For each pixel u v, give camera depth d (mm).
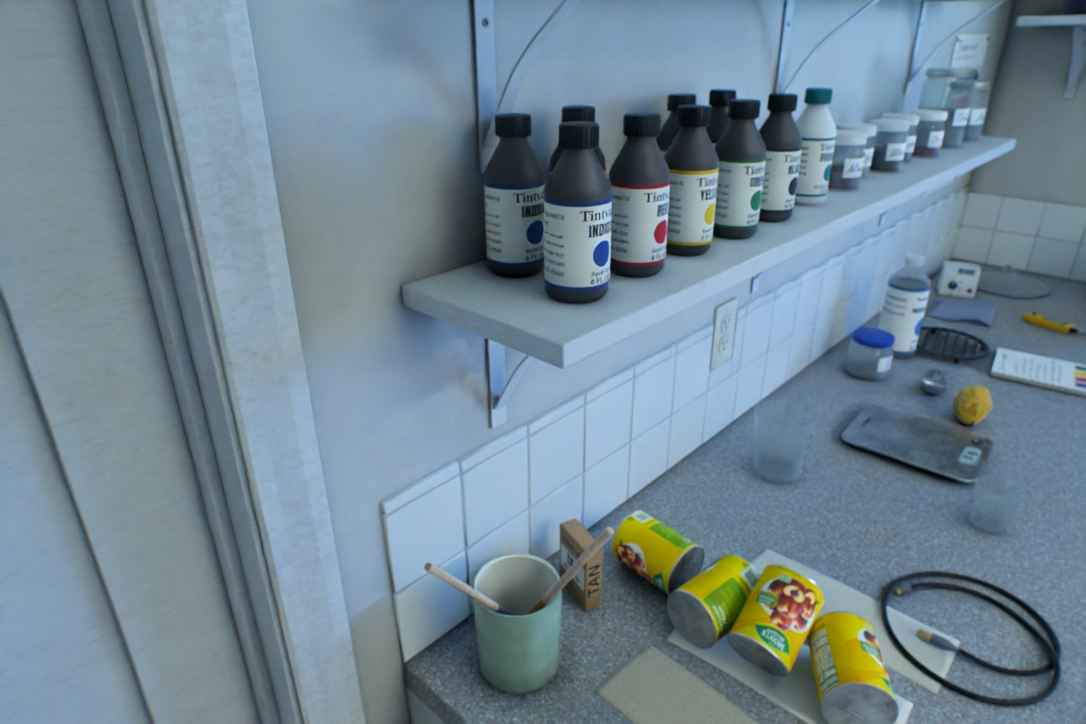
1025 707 772
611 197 595
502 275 684
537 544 965
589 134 567
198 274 530
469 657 841
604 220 592
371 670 800
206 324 546
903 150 1157
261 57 517
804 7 1094
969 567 971
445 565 834
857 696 723
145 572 649
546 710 774
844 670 735
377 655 800
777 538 1032
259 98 508
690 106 698
